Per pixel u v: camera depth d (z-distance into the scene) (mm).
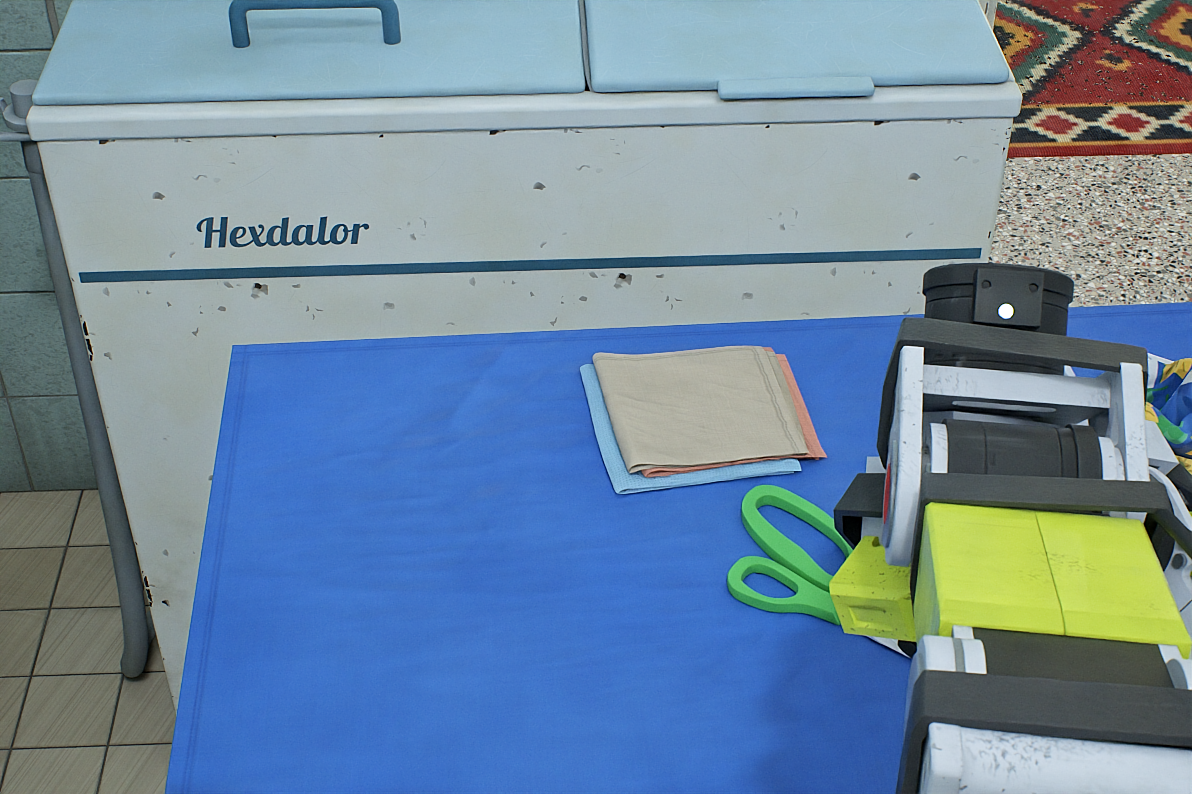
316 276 1415
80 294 1416
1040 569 491
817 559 1069
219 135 1324
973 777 401
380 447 1151
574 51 1367
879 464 657
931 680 421
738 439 1137
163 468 1539
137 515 1574
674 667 1001
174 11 1420
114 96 1317
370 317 1444
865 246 1421
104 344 1449
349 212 1377
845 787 935
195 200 1363
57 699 1903
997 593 475
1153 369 1142
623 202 1383
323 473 1131
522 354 1229
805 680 994
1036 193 2691
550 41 1379
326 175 1354
